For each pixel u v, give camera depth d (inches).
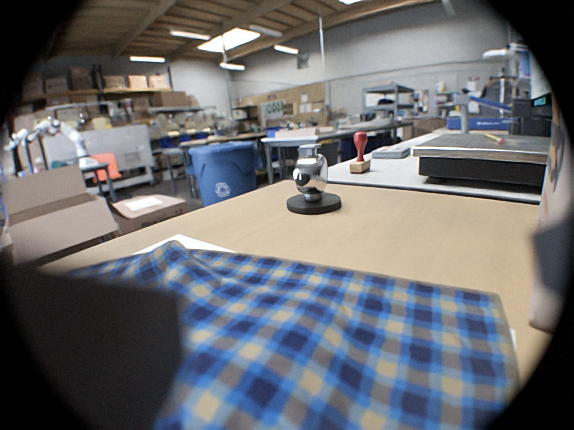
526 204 10.20
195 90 450.46
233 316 4.94
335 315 5.03
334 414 3.16
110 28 262.90
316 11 299.80
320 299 5.55
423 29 284.19
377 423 3.14
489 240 7.66
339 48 359.23
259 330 4.40
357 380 3.73
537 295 4.19
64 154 158.80
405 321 4.92
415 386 3.60
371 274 6.61
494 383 3.33
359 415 3.23
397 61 316.65
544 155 10.33
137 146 197.32
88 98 291.22
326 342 4.22
